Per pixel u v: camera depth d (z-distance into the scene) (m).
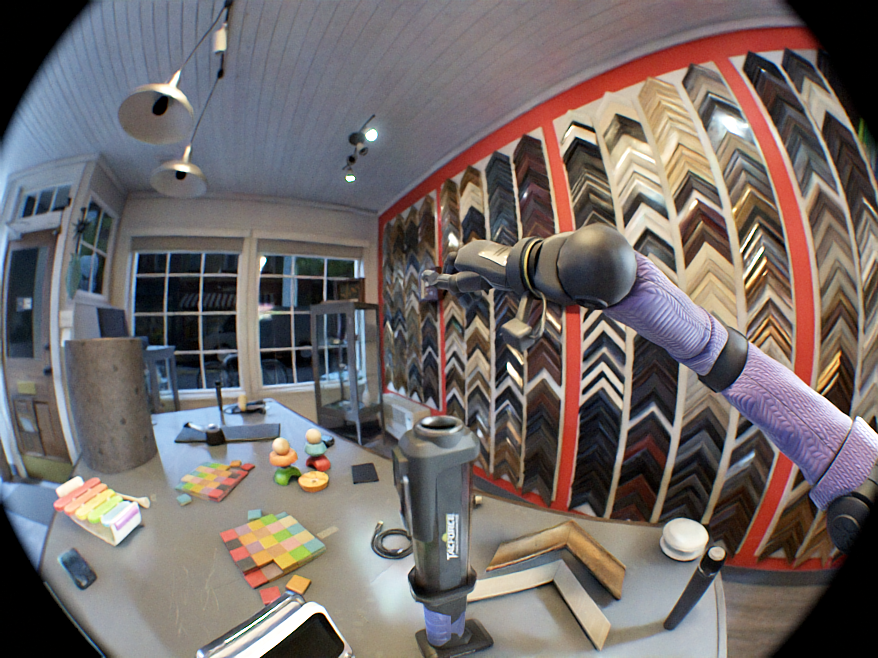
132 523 0.212
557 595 0.256
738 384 0.203
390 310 2.876
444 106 1.490
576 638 0.167
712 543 0.219
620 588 0.219
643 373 0.970
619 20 0.597
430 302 2.272
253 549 0.312
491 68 1.133
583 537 0.354
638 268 0.194
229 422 0.951
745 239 0.589
